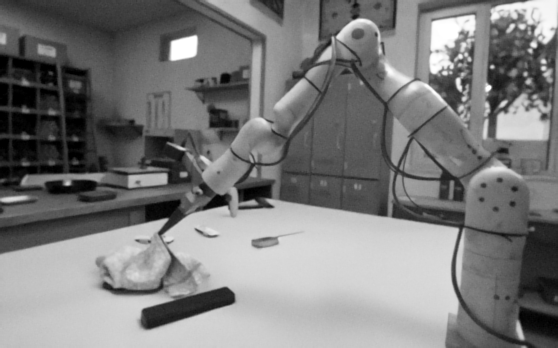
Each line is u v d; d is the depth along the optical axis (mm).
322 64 665
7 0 3819
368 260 979
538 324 2026
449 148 598
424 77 2622
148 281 697
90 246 1000
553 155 2183
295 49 3000
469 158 593
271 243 1090
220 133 3771
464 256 568
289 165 2775
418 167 2690
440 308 689
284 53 2828
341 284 799
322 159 2597
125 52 4854
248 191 2650
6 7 3817
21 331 543
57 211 1156
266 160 2687
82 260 881
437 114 580
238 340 552
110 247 1000
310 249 1067
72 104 4320
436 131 588
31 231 1107
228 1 2137
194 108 4011
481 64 2392
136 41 4684
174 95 4223
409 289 781
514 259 514
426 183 2528
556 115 2167
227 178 715
